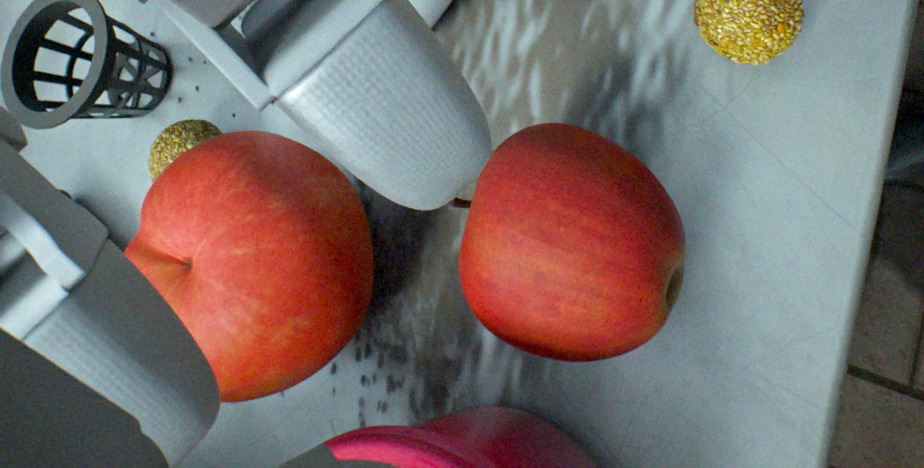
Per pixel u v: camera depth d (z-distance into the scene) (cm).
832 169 25.0
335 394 29.4
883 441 91.5
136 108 35.2
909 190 96.7
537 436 23.4
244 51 11.3
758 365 24.4
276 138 27.3
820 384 23.6
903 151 95.2
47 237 10.7
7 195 10.6
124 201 35.6
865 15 25.8
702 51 27.5
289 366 24.6
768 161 25.8
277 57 11.0
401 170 11.5
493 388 27.2
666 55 27.9
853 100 25.3
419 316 28.8
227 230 24.1
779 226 25.1
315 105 11.0
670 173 26.8
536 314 21.2
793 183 25.3
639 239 21.2
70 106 31.5
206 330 23.6
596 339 21.2
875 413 92.4
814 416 23.5
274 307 23.7
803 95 25.9
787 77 26.2
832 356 23.7
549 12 29.9
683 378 25.1
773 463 23.6
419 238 29.6
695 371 25.0
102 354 10.9
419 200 11.9
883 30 25.5
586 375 26.2
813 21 26.3
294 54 10.9
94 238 11.6
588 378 26.2
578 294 20.8
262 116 33.9
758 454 23.8
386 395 28.6
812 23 26.3
